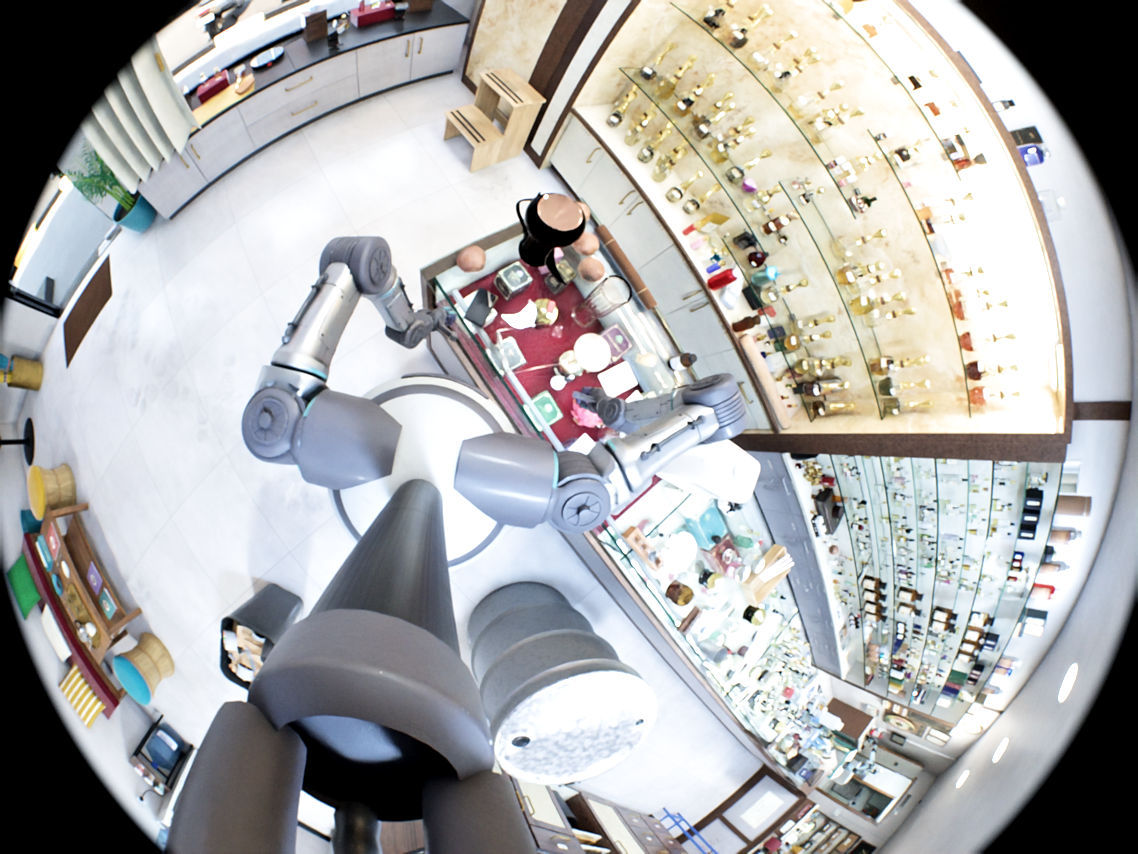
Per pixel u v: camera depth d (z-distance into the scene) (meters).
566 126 1.443
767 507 2.297
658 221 1.518
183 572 1.062
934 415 0.968
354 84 1.128
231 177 1.070
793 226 1.218
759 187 1.211
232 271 1.183
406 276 1.568
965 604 1.174
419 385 0.373
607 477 0.419
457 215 1.647
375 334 1.525
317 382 0.327
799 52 0.570
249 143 0.966
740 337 1.584
